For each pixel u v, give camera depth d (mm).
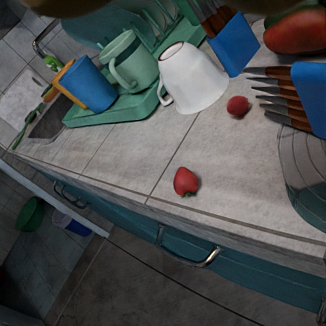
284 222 190
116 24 584
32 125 1094
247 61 352
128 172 366
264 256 232
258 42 357
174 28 644
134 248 1435
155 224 520
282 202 202
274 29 259
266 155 240
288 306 796
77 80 482
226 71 351
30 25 1151
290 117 224
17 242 2468
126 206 409
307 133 221
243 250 254
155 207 290
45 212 2439
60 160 570
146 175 336
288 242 179
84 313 1335
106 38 649
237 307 908
